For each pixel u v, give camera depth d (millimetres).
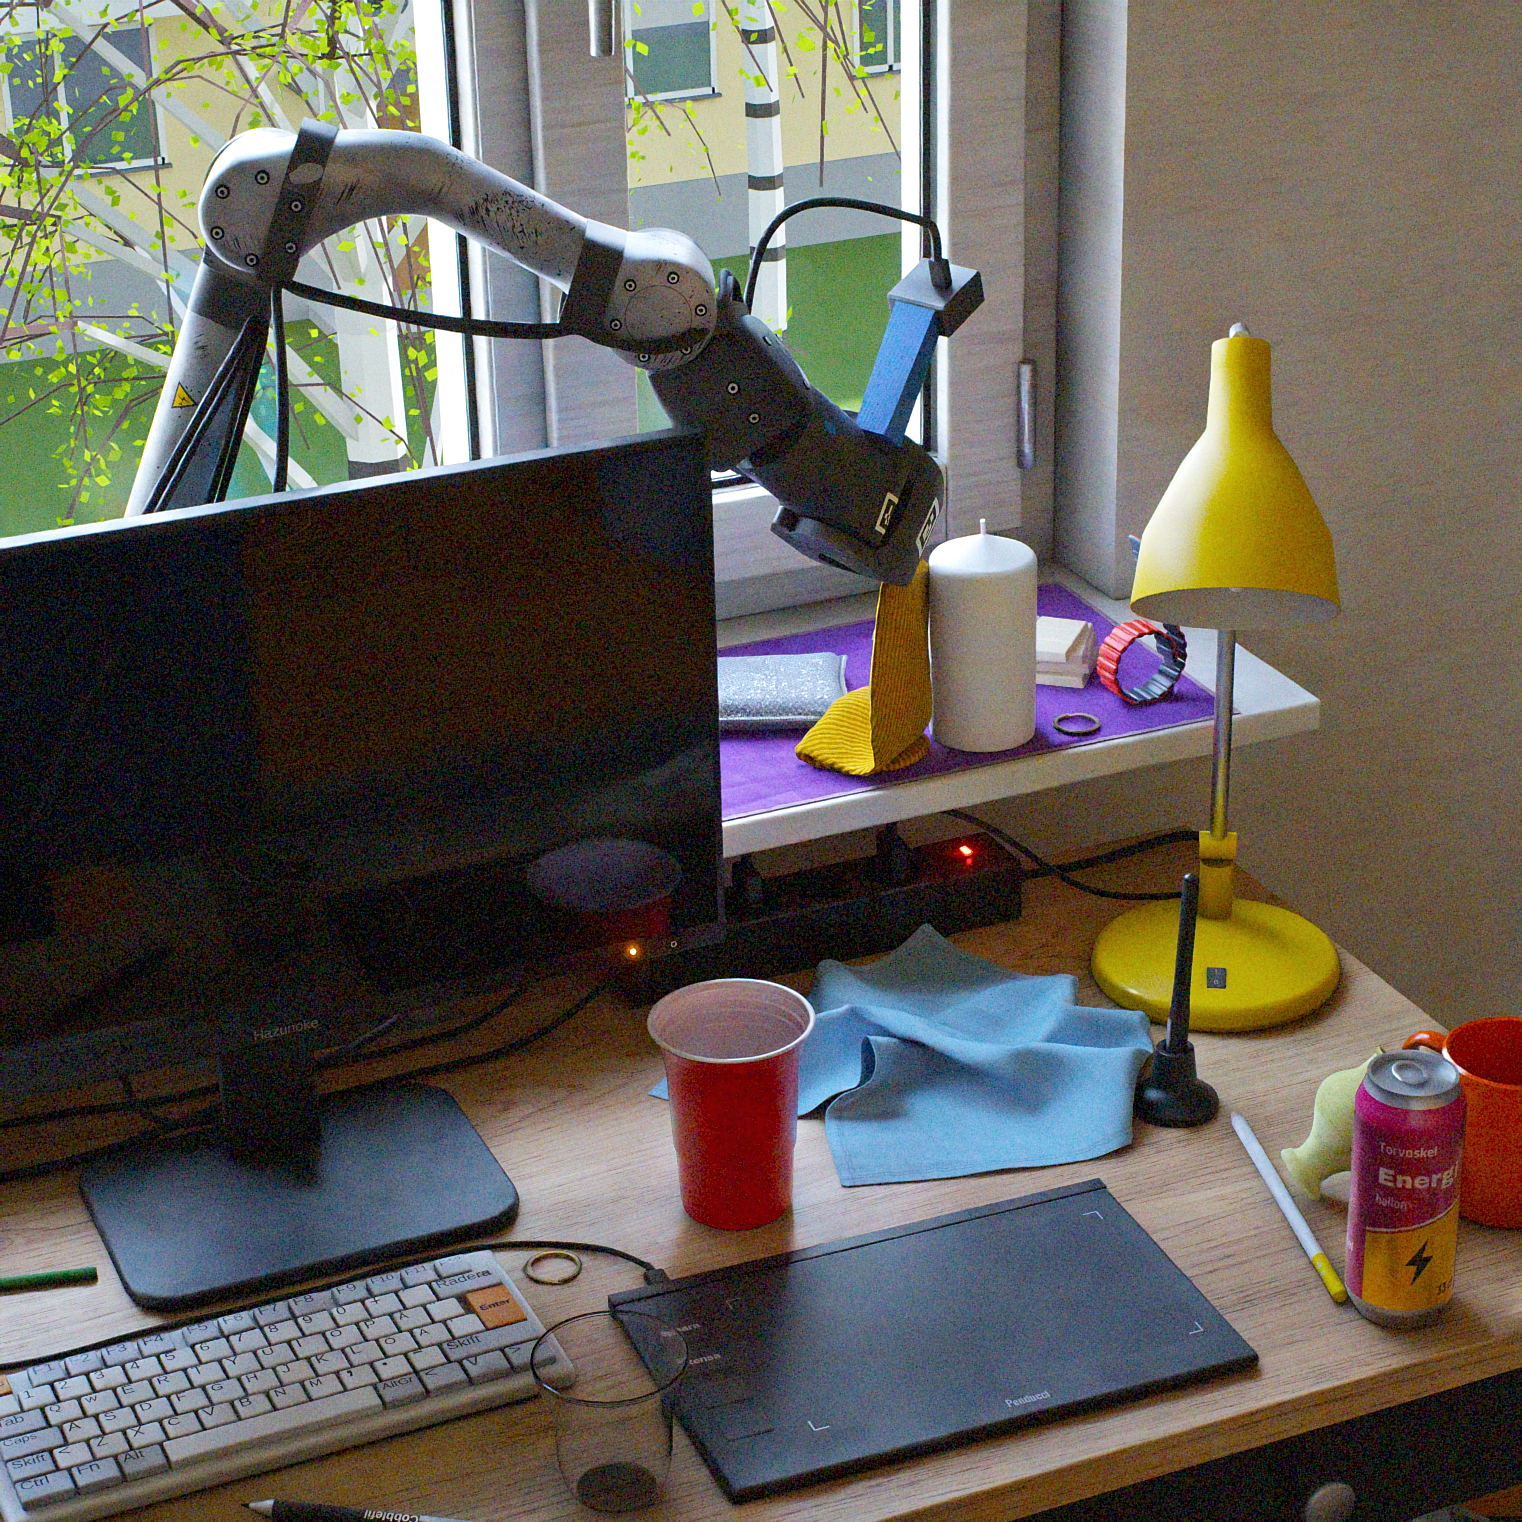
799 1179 1958
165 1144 1986
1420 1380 1787
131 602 1753
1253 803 2556
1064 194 2382
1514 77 2396
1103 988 2142
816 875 2218
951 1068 2051
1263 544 1864
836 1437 1717
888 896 2192
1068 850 2502
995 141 2325
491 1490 1700
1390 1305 1797
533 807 1898
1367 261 2406
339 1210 1917
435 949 1908
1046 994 2120
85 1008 1833
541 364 2276
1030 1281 1840
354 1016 1905
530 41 2170
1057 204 2390
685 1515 1678
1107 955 2157
